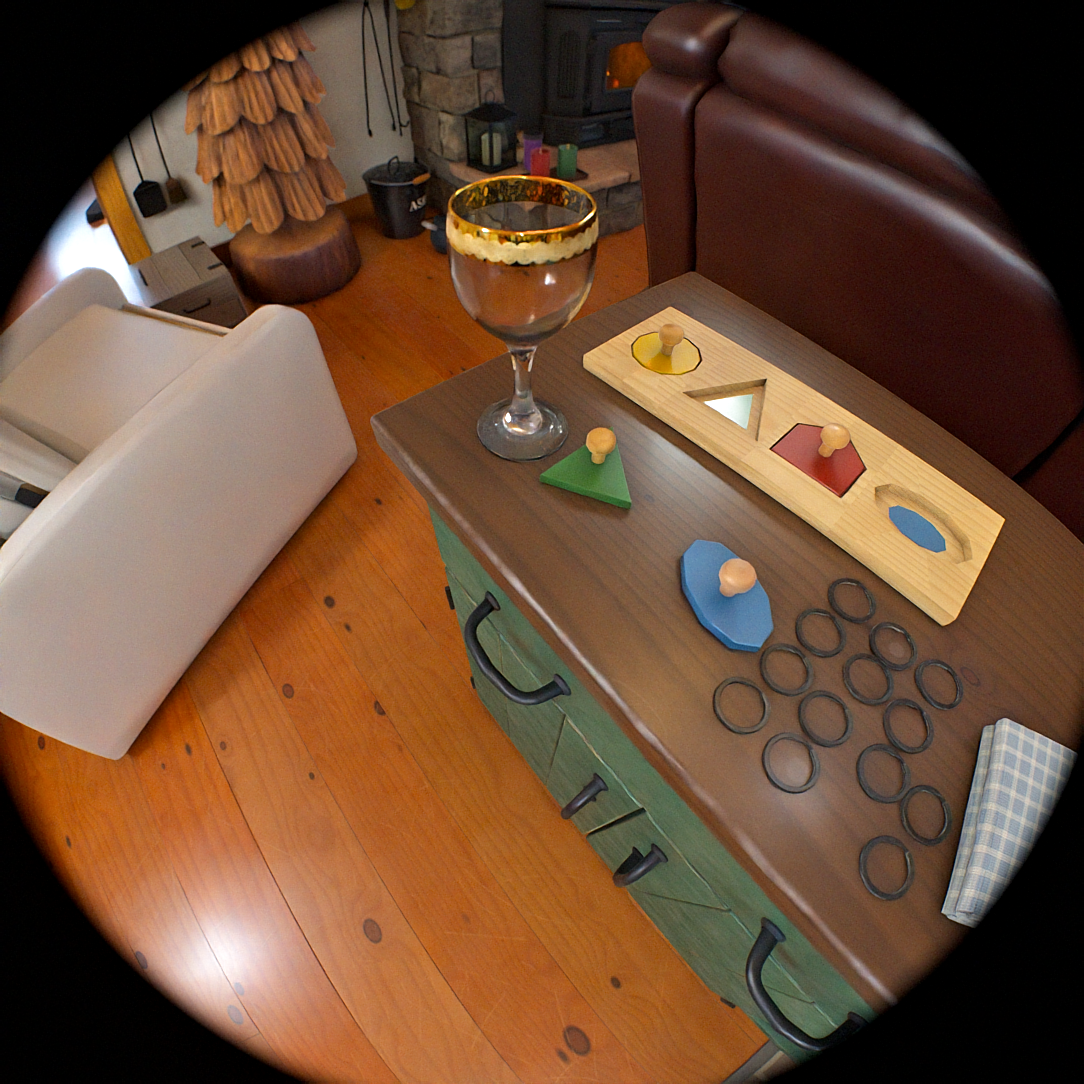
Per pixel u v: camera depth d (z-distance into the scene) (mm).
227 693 1023
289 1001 728
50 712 710
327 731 989
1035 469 529
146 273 1596
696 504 355
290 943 781
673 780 269
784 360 450
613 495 347
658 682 284
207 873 833
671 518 347
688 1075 677
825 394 426
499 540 335
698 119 553
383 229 2080
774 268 640
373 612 1135
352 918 811
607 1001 750
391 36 1717
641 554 331
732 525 345
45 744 933
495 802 926
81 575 698
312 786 930
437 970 772
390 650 1087
